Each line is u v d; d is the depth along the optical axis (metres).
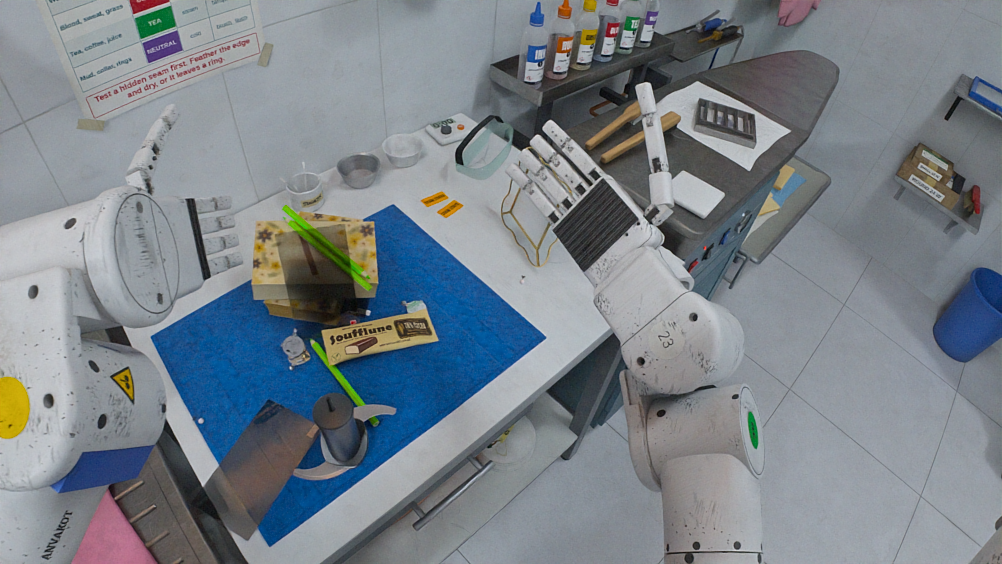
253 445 0.646
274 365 0.728
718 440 0.376
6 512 0.211
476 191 1.016
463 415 0.706
